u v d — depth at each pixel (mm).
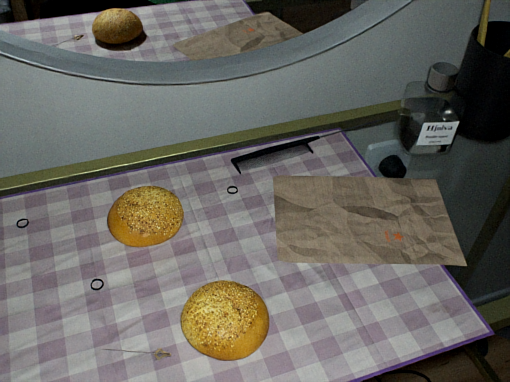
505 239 1205
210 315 441
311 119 694
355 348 464
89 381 434
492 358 1341
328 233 555
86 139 627
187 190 593
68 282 501
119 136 641
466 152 916
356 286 511
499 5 709
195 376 441
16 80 548
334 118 698
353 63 690
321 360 455
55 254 523
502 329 1260
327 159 639
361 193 599
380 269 526
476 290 1350
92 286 499
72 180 608
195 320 443
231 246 539
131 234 515
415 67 734
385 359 458
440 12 682
